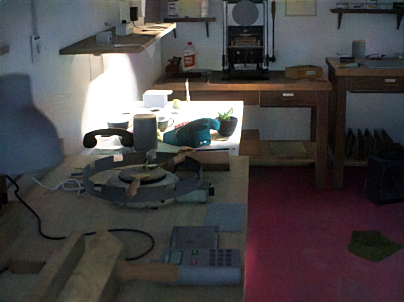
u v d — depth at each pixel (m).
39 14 2.078
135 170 1.811
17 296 1.262
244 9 4.504
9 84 0.875
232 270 1.292
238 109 3.301
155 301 1.243
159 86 4.298
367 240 3.500
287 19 4.712
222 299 1.246
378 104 4.832
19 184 1.811
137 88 3.889
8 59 1.815
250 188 4.514
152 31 2.885
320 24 4.702
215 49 4.817
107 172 2.053
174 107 3.379
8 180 1.824
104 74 3.023
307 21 4.704
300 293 3.029
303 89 4.226
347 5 4.538
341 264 3.316
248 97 4.289
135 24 3.179
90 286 1.121
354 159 4.454
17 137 0.868
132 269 1.256
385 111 4.842
